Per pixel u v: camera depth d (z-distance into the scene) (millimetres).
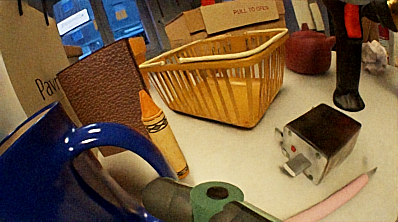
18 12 72
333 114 92
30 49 97
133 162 165
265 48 112
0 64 55
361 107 110
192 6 1753
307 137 86
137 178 142
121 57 142
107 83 150
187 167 130
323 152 72
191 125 198
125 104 163
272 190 93
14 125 73
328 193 71
